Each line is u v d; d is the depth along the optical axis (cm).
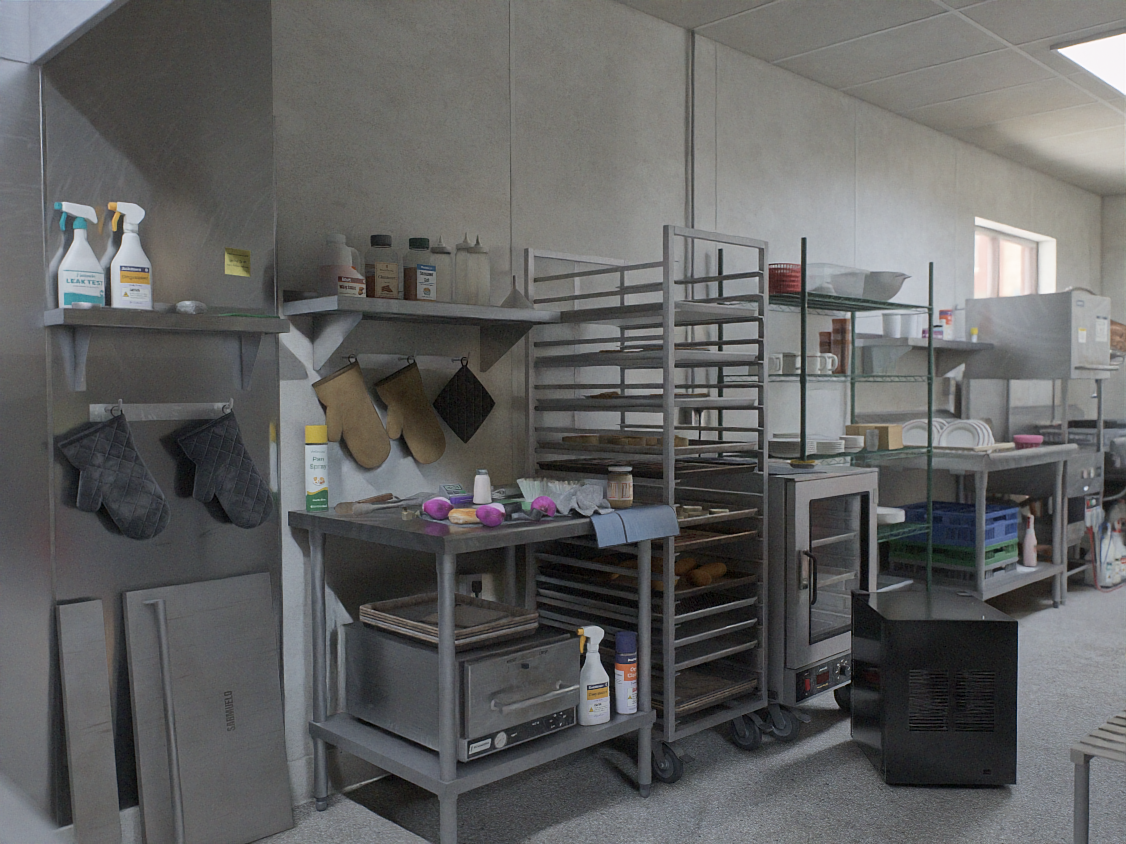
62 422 252.0
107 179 258.4
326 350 296.0
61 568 252.6
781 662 344.4
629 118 399.8
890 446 482.6
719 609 326.0
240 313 284.3
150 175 266.2
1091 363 584.8
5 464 243.0
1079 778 227.9
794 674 341.1
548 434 371.9
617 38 393.8
